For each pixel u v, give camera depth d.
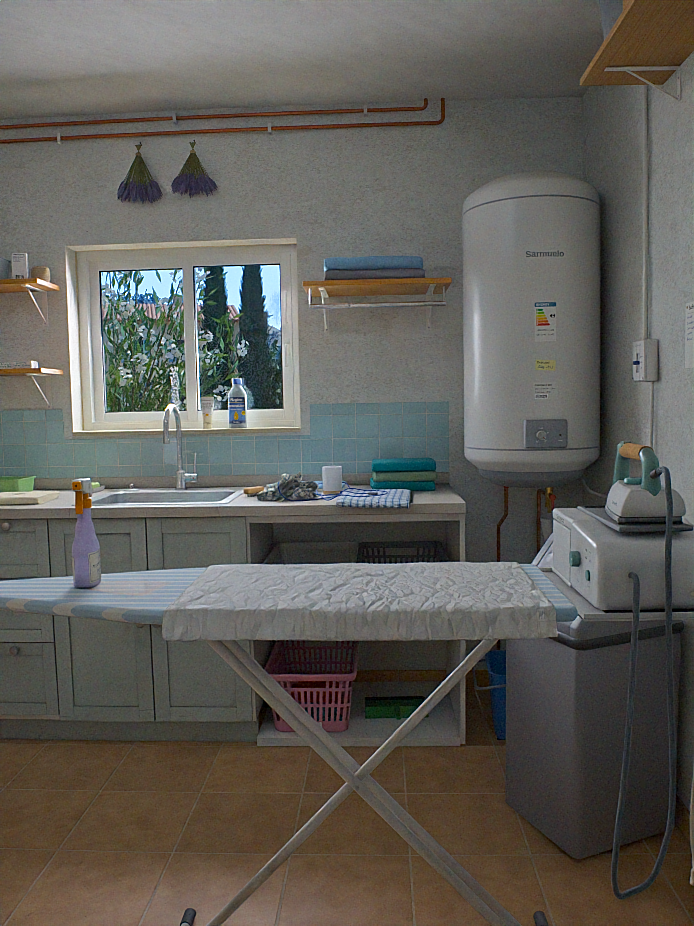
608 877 1.913
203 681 2.692
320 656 3.189
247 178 3.117
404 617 1.310
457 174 3.080
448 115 3.062
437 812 2.254
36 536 2.665
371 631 1.309
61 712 2.717
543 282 2.576
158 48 2.555
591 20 2.410
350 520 2.633
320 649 3.190
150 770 2.549
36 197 3.160
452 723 2.808
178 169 3.125
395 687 3.181
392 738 1.529
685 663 2.104
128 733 2.775
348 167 3.096
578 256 2.594
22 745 2.748
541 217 2.558
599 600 1.318
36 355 3.216
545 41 2.555
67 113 3.100
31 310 3.201
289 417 3.318
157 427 3.342
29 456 3.247
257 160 3.109
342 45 2.568
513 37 2.525
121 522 2.648
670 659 1.297
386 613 1.313
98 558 1.547
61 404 3.229
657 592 1.308
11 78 2.746
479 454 2.755
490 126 3.059
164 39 2.492
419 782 2.439
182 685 2.697
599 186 2.842
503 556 3.205
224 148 3.110
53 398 3.229
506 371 2.642
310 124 3.088
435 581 1.511
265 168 3.110
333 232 3.121
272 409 3.321
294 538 3.217
